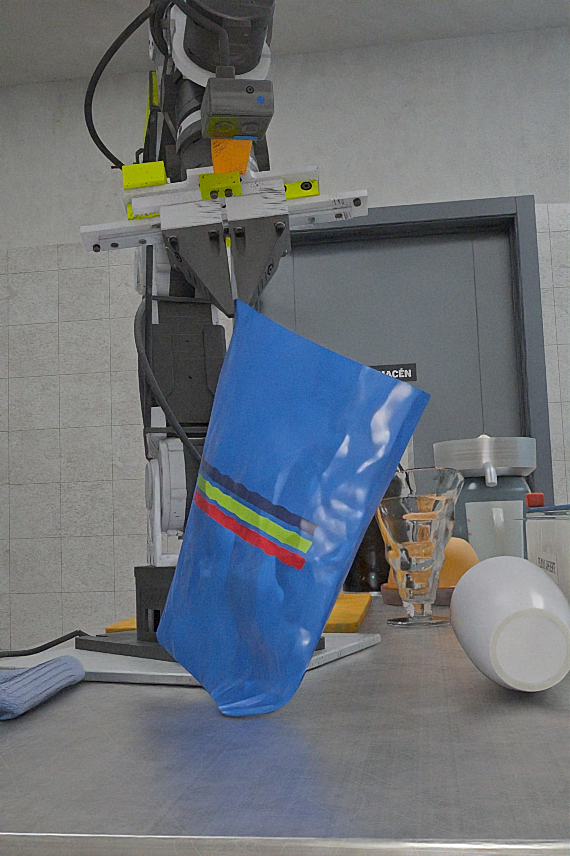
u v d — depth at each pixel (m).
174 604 0.677
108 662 0.777
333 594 0.584
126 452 3.441
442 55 3.410
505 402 3.369
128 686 0.711
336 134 3.440
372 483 0.583
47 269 3.555
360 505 0.582
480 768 0.442
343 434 0.588
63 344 3.517
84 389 3.488
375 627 1.048
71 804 0.407
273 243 0.645
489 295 3.414
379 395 0.584
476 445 1.888
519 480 1.923
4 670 0.738
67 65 3.510
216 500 0.633
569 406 3.226
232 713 0.582
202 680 0.662
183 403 0.850
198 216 0.649
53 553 3.445
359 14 3.230
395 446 0.584
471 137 3.365
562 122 3.322
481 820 0.365
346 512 0.583
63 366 3.509
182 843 0.358
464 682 0.676
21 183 3.605
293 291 3.522
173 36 0.744
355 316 3.479
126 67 3.544
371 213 3.376
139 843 0.360
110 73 3.586
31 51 3.396
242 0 0.638
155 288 0.894
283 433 0.603
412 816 0.374
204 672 0.660
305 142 3.454
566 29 3.352
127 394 3.462
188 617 0.663
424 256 3.462
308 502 0.590
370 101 3.433
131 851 0.360
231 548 0.621
